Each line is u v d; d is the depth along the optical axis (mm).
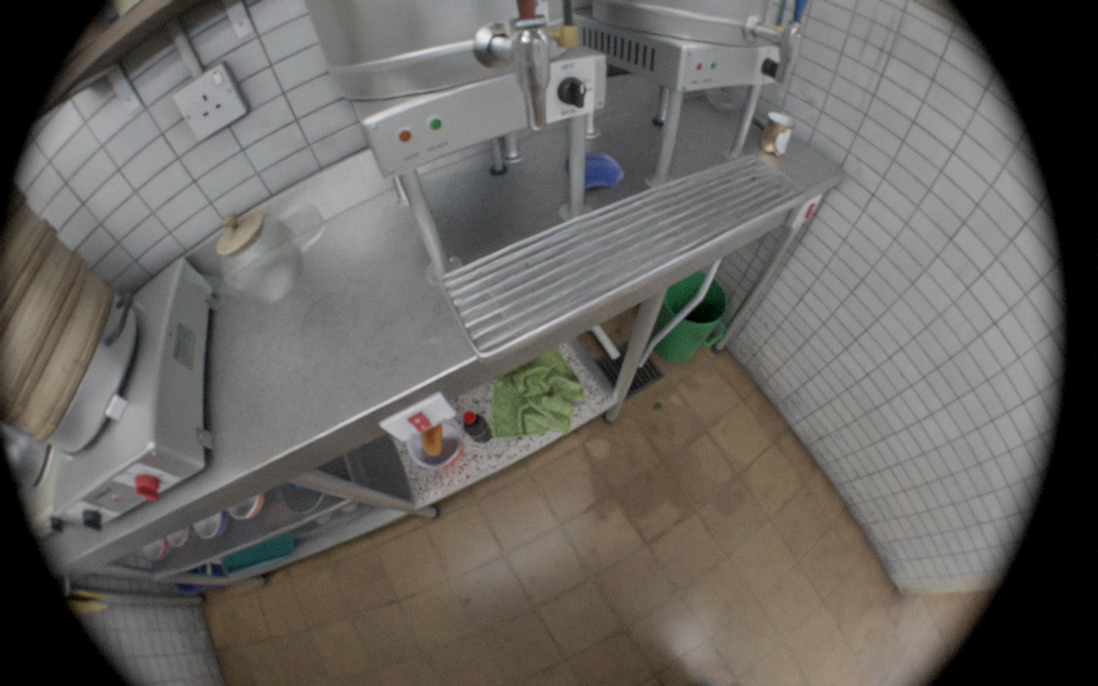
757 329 1103
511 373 1069
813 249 764
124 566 414
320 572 964
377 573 969
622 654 786
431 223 395
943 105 290
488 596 923
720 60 361
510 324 395
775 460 1049
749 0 283
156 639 529
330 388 391
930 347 513
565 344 1129
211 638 759
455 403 1052
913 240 483
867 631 625
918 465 593
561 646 820
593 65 309
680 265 436
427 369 395
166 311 359
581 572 945
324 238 546
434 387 401
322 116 449
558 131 659
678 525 988
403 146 293
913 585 601
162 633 571
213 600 856
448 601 917
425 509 967
